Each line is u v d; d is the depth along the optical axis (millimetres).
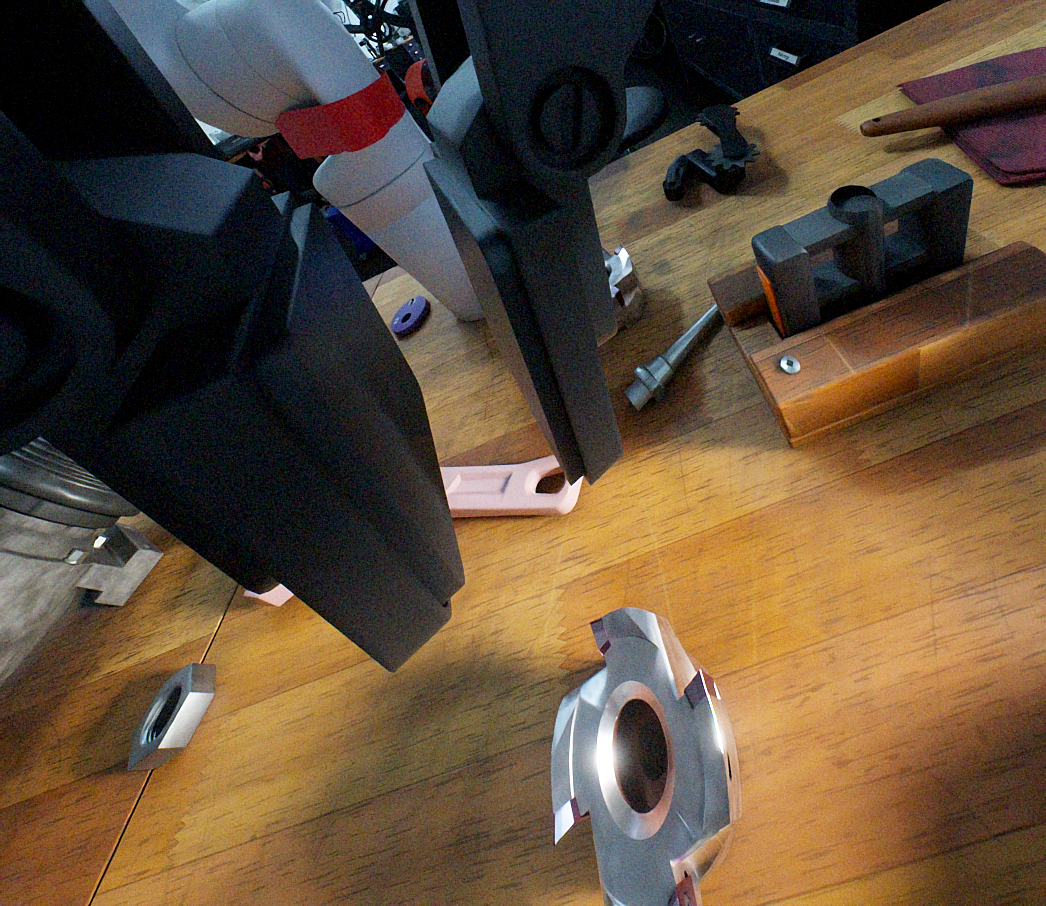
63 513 274
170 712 220
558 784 122
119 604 291
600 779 121
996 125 286
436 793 160
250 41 228
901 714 131
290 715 200
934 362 174
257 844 170
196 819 184
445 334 378
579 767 124
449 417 301
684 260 325
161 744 201
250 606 252
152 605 283
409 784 165
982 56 366
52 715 251
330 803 170
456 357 348
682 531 192
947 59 384
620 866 108
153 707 216
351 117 261
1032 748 118
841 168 331
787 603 160
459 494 235
